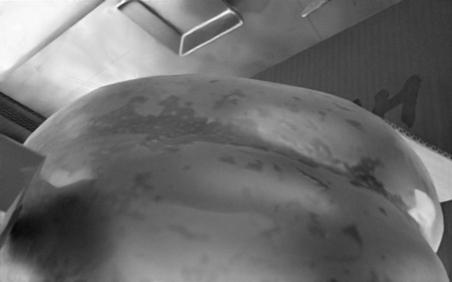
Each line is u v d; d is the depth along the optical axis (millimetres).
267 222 76
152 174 81
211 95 95
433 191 95
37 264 81
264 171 82
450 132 438
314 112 94
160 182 80
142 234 76
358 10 553
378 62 522
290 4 556
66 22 445
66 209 82
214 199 78
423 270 79
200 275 74
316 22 572
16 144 78
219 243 75
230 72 648
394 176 90
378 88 509
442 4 500
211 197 78
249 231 76
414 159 95
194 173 80
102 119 96
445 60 471
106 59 652
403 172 91
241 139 88
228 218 76
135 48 632
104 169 83
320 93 104
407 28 516
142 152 85
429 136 450
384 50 524
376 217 81
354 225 78
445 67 468
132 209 78
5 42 471
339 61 559
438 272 82
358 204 81
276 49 610
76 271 77
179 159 83
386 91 501
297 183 81
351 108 99
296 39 594
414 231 85
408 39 509
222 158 83
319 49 588
